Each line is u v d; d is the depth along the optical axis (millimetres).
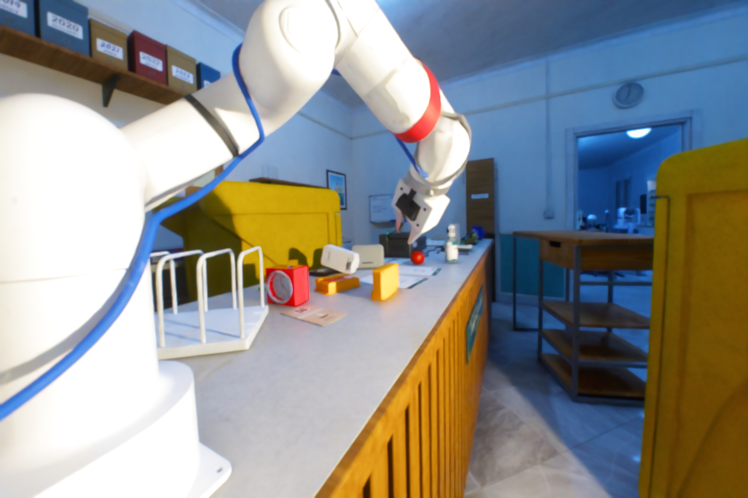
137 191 171
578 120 2828
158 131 259
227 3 2114
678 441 758
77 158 138
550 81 2932
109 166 152
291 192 1182
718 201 651
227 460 203
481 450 1184
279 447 220
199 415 260
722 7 2193
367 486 281
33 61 1362
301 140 3265
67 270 137
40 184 129
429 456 507
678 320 746
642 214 7192
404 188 458
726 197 634
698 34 2328
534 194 3080
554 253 1656
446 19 2367
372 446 230
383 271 627
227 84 287
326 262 989
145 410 165
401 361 352
